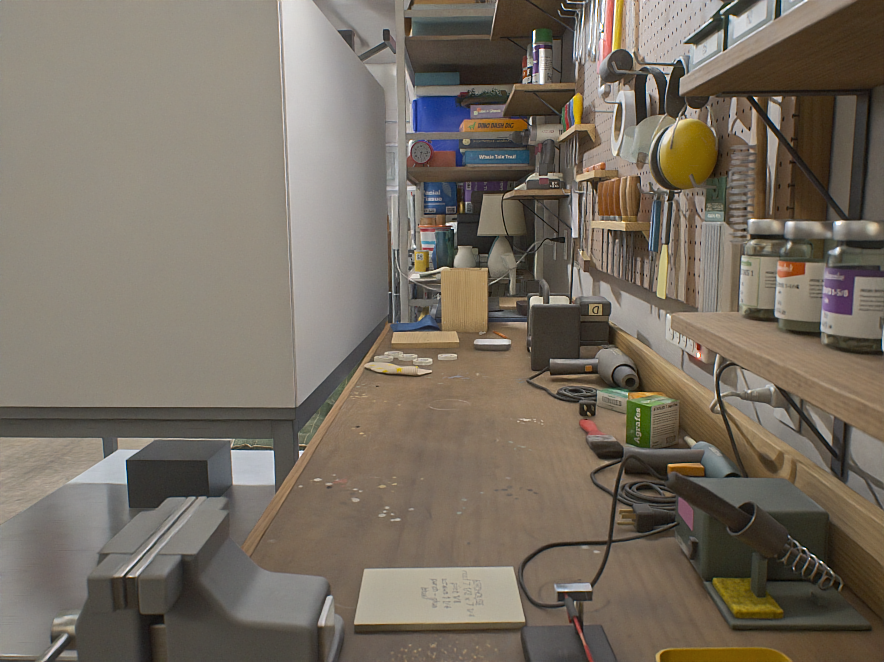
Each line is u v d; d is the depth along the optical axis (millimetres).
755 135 894
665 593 724
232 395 1695
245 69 1588
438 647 636
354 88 2435
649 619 678
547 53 2559
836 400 473
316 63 1888
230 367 1686
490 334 2291
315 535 862
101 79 1607
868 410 436
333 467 1093
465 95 3425
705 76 718
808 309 664
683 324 792
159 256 1657
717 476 971
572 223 2252
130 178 1635
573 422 1317
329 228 2041
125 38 1592
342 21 7148
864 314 574
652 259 1348
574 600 620
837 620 663
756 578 688
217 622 539
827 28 513
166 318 1677
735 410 1059
